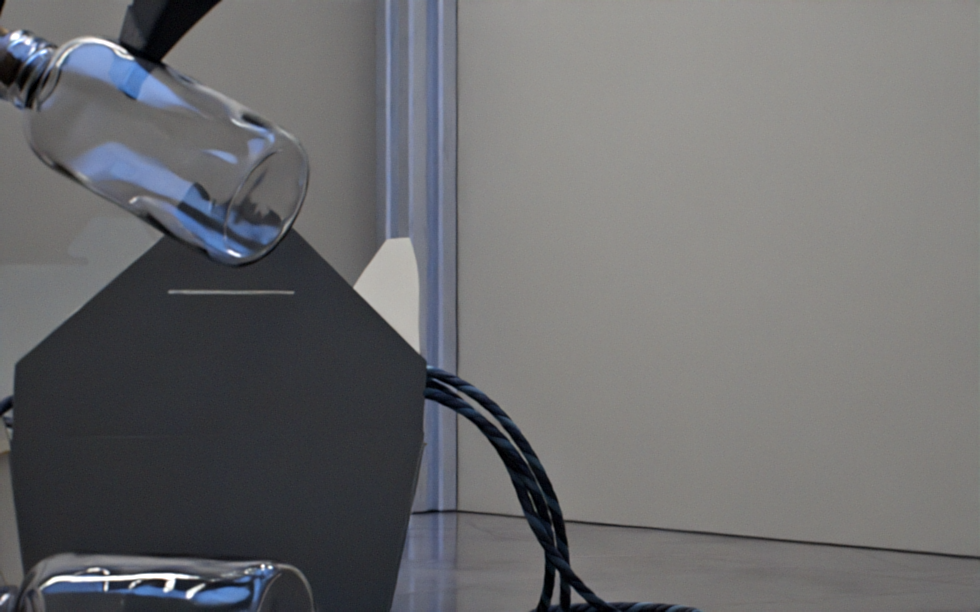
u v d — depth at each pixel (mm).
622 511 1312
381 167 1394
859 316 1195
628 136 1302
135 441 826
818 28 1208
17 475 812
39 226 1273
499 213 1374
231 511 844
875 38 1184
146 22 752
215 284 826
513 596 992
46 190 1275
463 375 1398
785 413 1230
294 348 841
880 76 1182
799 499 1225
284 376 842
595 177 1320
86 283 940
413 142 1377
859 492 1198
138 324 819
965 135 1148
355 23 1388
